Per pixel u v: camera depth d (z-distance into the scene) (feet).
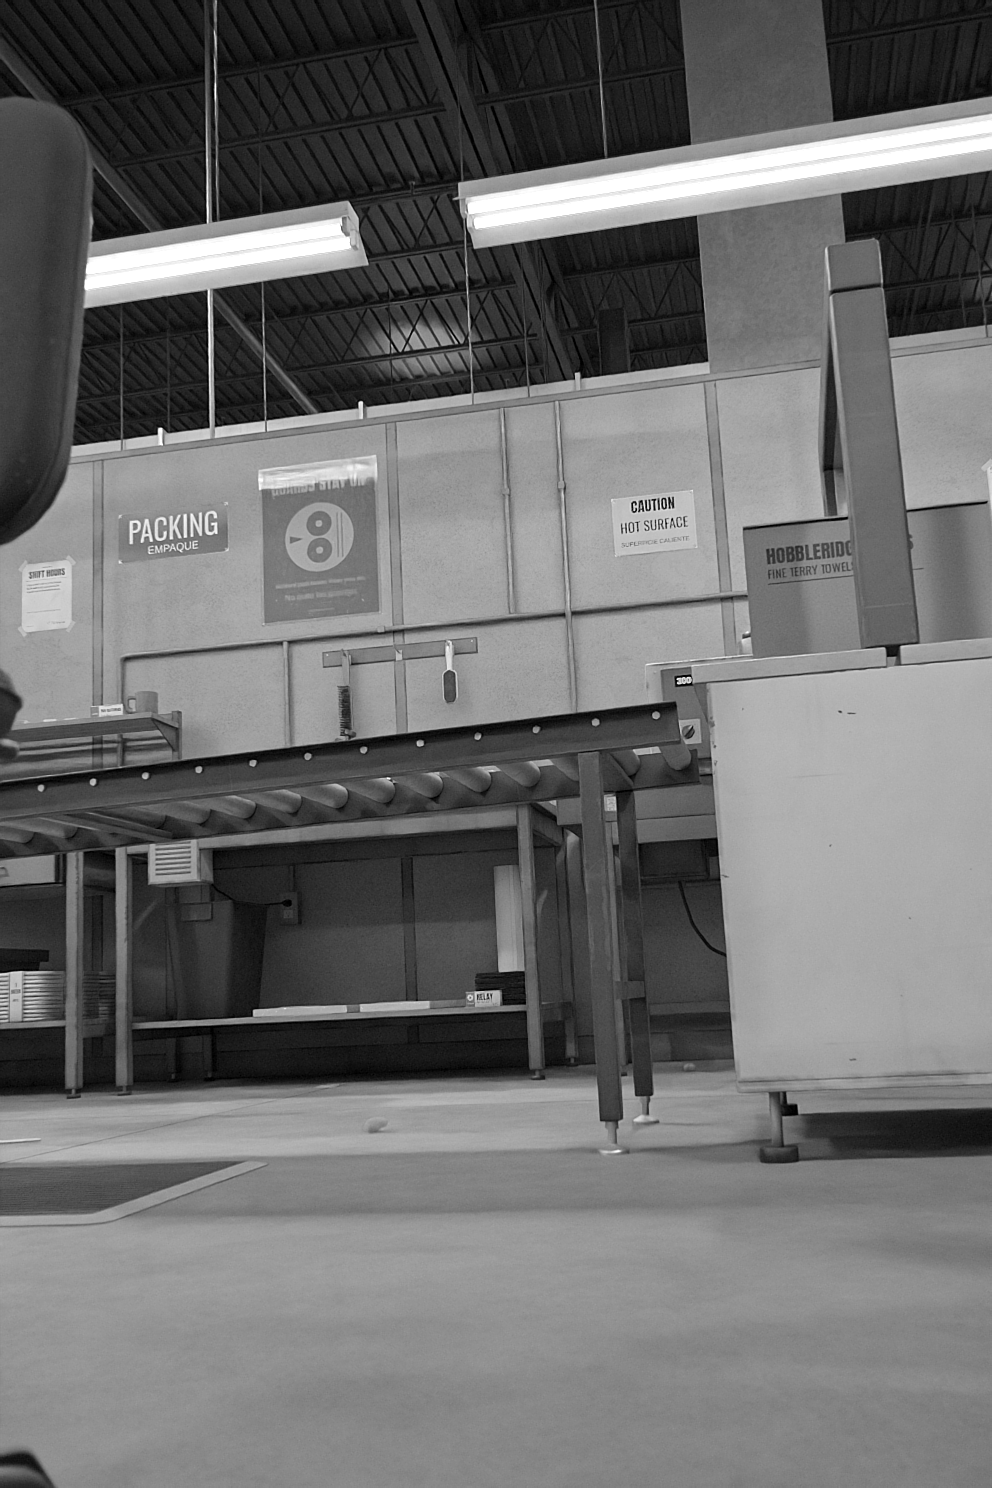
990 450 16.332
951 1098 9.485
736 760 6.775
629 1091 11.589
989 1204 5.105
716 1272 4.138
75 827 9.835
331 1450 2.667
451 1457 2.592
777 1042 6.526
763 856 6.676
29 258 3.045
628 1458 2.538
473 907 16.684
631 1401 2.888
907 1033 6.418
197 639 17.970
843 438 6.962
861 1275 3.998
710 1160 6.781
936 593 7.711
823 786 6.673
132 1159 8.143
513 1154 7.445
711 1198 5.575
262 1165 7.441
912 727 6.634
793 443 16.817
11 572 18.672
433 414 17.800
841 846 6.611
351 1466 2.569
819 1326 3.434
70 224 3.096
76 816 8.428
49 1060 17.432
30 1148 9.143
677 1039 15.950
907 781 6.599
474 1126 9.154
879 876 6.555
